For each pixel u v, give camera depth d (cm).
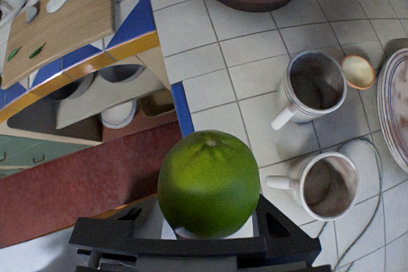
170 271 8.3
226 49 36.6
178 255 8.7
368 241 31.6
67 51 39.3
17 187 142.1
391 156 32.0
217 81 36.4
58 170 137.2
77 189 134.5
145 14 38.9
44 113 78.9
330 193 31.3
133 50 43.0
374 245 31.3
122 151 132.1
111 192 131.5
